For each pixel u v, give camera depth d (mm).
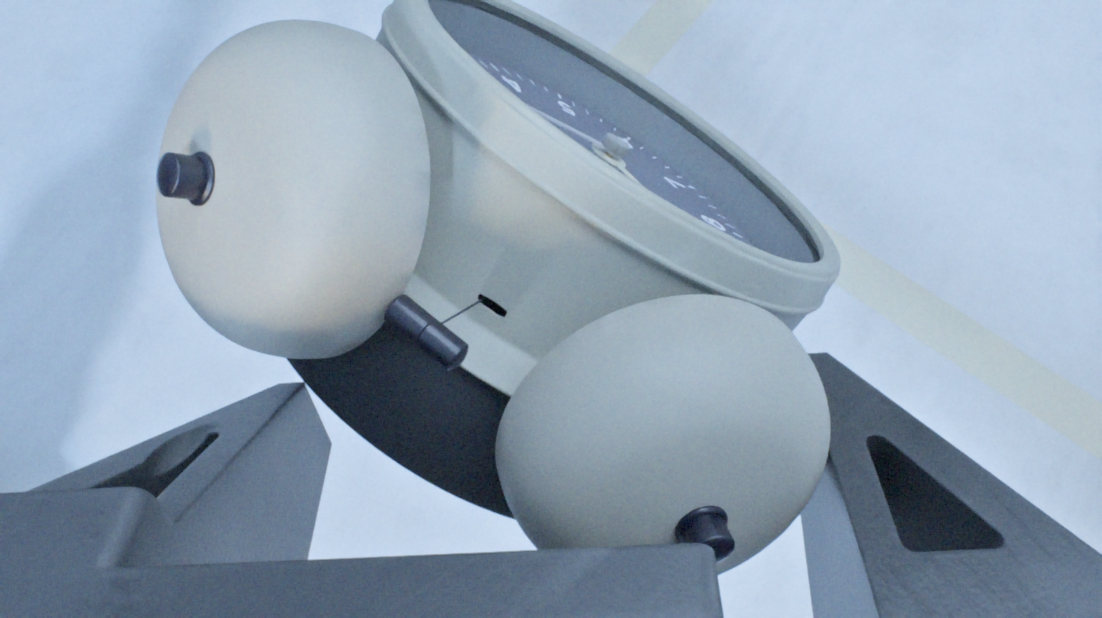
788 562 488
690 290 116
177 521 90
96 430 518
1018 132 588
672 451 96
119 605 75
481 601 72
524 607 72
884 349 533
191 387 527
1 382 529
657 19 623
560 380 99
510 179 112
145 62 612
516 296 117
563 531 102
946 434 514
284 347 106
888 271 552
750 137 588
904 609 94
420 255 120
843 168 579
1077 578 95
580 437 96
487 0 165
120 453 108
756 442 98
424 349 101
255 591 75
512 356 119
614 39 617
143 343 537
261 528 111
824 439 106
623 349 97
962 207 568
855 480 107
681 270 113
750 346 99
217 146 100
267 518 113
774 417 98
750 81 604
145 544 84
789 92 600
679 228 111
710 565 73
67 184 577
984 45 614
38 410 522
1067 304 543
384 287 102
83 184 577
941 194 571
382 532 496
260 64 99
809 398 102
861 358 531
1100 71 605
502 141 111
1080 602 93
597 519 100
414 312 101
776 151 584
